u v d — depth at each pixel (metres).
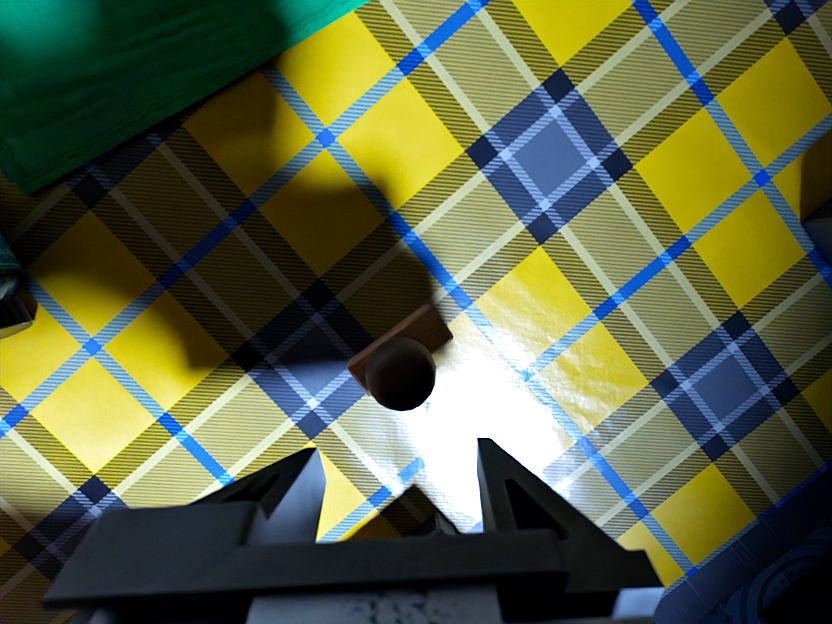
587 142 0.198
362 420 0.210
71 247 0.194
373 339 0.205
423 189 0.197
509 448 0.215
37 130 0.185
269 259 0.198
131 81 0.184
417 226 0.199
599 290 0.207
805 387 0.218
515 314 0.207
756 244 0.208
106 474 0.208
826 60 0.198
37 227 0.192
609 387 0.214
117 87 0.184
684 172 0.202
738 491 0.224
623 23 0.192
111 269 0.196
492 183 0.198
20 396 0.201
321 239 0.198
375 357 0.146
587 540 0.093
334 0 0.183
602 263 0.205
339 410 0.209
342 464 0.213
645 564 0.088
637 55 0.194
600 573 0.087
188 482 0.210
